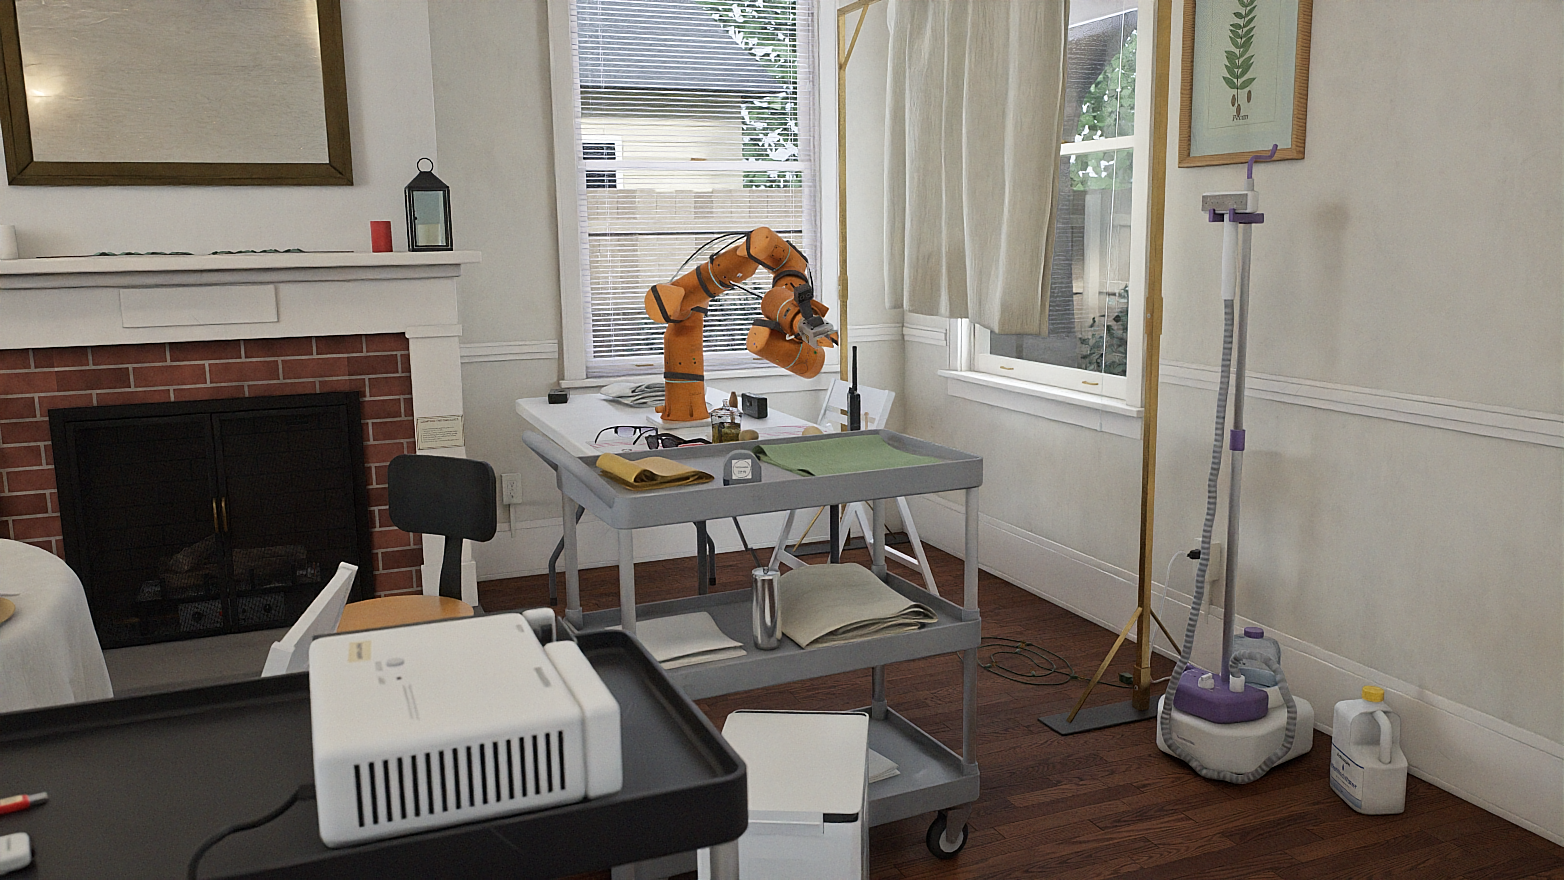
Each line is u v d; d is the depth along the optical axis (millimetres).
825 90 5017
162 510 3887
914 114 4196
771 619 2424
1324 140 3108
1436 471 2875
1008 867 2584
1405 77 2871
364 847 934
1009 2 3717
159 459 4251
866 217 5187
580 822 994
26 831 1020
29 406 3723
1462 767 2856
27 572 2138
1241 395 2957
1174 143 3630
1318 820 2767
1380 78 2936
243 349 3926
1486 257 2712
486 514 2397
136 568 4274
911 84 4193
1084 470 4178
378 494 4152
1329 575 3203
